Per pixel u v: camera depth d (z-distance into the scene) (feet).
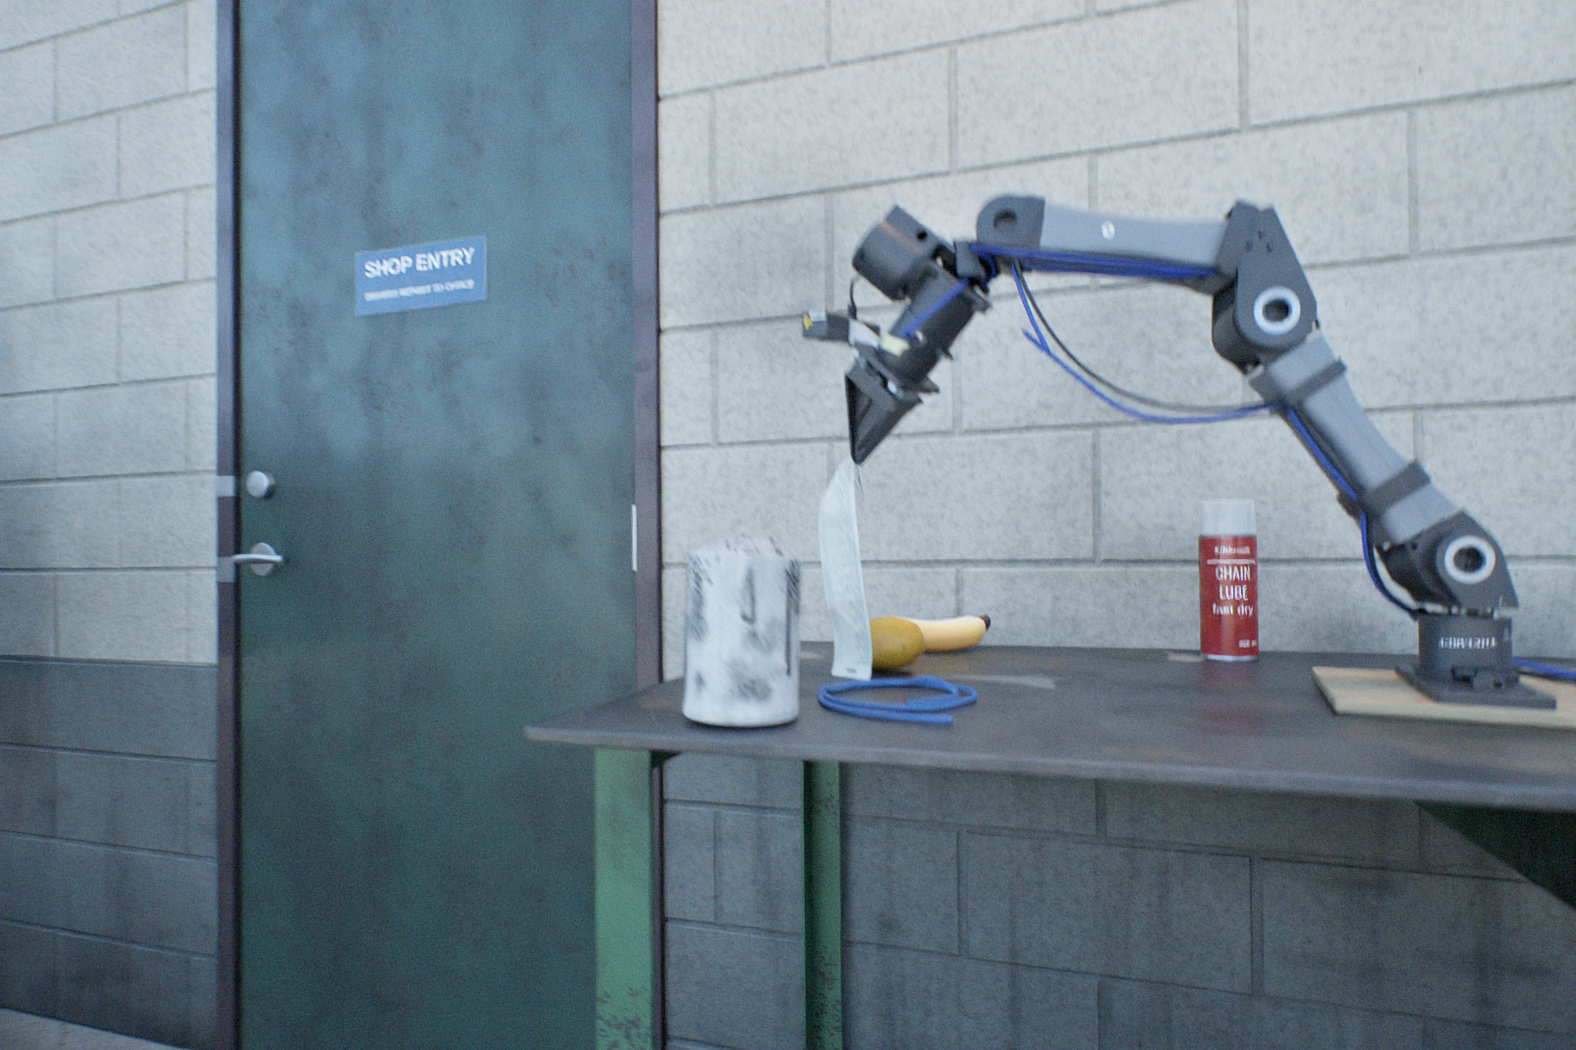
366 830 5.013
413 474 4.932
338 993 5.065
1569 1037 3.278
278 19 5.271
